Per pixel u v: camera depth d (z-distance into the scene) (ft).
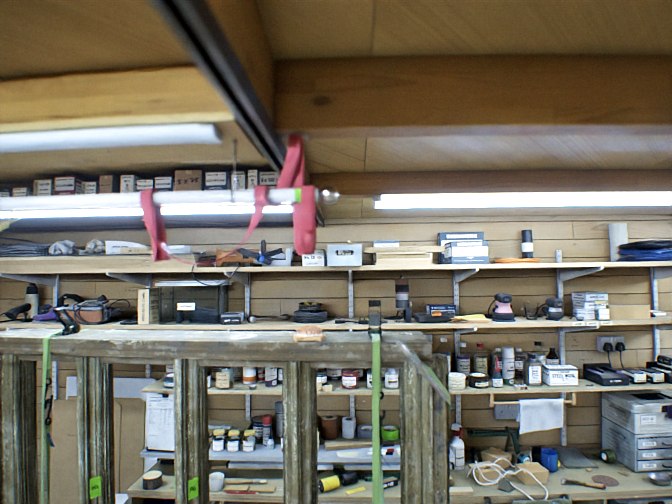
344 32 2.745
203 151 3.308
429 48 2.916
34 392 5.251
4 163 3.468
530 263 6.462
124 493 7.634
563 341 7.738
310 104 3.005
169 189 5.160
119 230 8.261
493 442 7.707
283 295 8.042
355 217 7.994
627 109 2.905
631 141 4.458
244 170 5.155
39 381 8.148
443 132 3.097
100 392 4.891
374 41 2.840
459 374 6.982
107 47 2.834
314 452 4.693
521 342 7.797
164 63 3.049
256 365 4.735
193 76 3.057
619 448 6.980
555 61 2.949
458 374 6.983
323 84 3.010
